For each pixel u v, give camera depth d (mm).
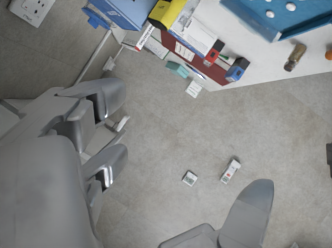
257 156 1505
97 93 138
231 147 1493
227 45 614
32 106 108
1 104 621
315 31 354
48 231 54
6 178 63
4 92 620
